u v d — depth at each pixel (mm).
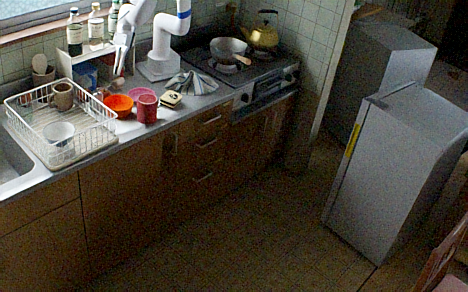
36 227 1516
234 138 2290
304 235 2468
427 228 2623
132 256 2192
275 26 2549
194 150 2062
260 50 2379
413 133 1912
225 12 2598
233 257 2278
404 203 2060
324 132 3354
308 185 2827
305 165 2891
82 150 1576
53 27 1763
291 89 2537
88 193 1649
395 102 2092
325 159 3077
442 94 4230
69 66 1762
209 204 2444
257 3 2573
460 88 4434
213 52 2194
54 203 1532
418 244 2502
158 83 2040
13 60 1708
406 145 1960
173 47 2396
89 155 1562
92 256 1859
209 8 2474
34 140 1582
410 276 2293
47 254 1628
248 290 2119
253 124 2370
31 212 1463
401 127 1954
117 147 1636
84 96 1800
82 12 1913
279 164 2958
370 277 2265
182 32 1941
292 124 2751
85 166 1554
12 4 1649
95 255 1872
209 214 2509
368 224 2280
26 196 1413
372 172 2162
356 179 2257
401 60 2744
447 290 1703
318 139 3266
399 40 2830
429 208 2412
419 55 2801
